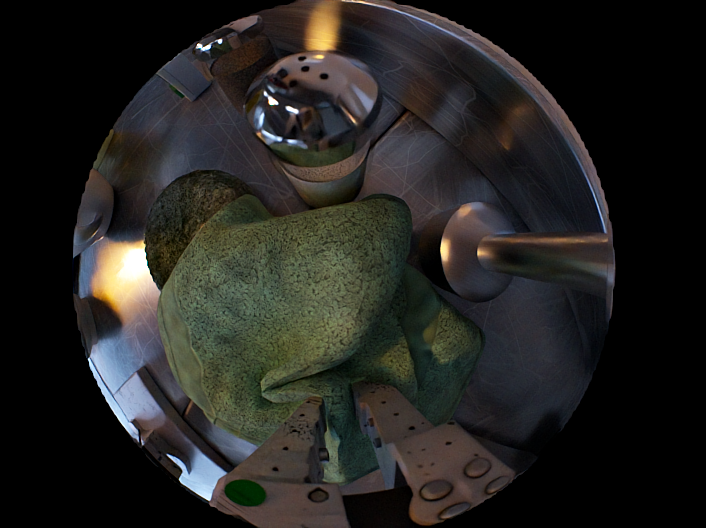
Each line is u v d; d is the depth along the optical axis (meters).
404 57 0.072
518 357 0.132
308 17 0.061
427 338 0.104
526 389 0.136
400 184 0.121
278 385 0.084
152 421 0.125
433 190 0.121
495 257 0.074
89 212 0.075
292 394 0.079
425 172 0.120
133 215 0.122
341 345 0.078
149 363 0.134
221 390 0.088
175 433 0.125
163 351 0.132
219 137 0.117
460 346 0.107
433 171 0.120
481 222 0.087
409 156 0.119
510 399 0.136
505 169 0.097
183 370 0.088
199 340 0.088
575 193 0.059
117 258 0.125
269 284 0.080
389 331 0.093
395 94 0.107
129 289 0.127
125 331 0.131
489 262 0.080
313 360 0.077
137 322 0.130
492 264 0.078
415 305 0.102
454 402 0.128
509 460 0.090
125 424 0.155
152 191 0.120
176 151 0.118
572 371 0.137
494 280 0.089
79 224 0.059
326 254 0.075
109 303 0.129
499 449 0.113
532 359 0.132
